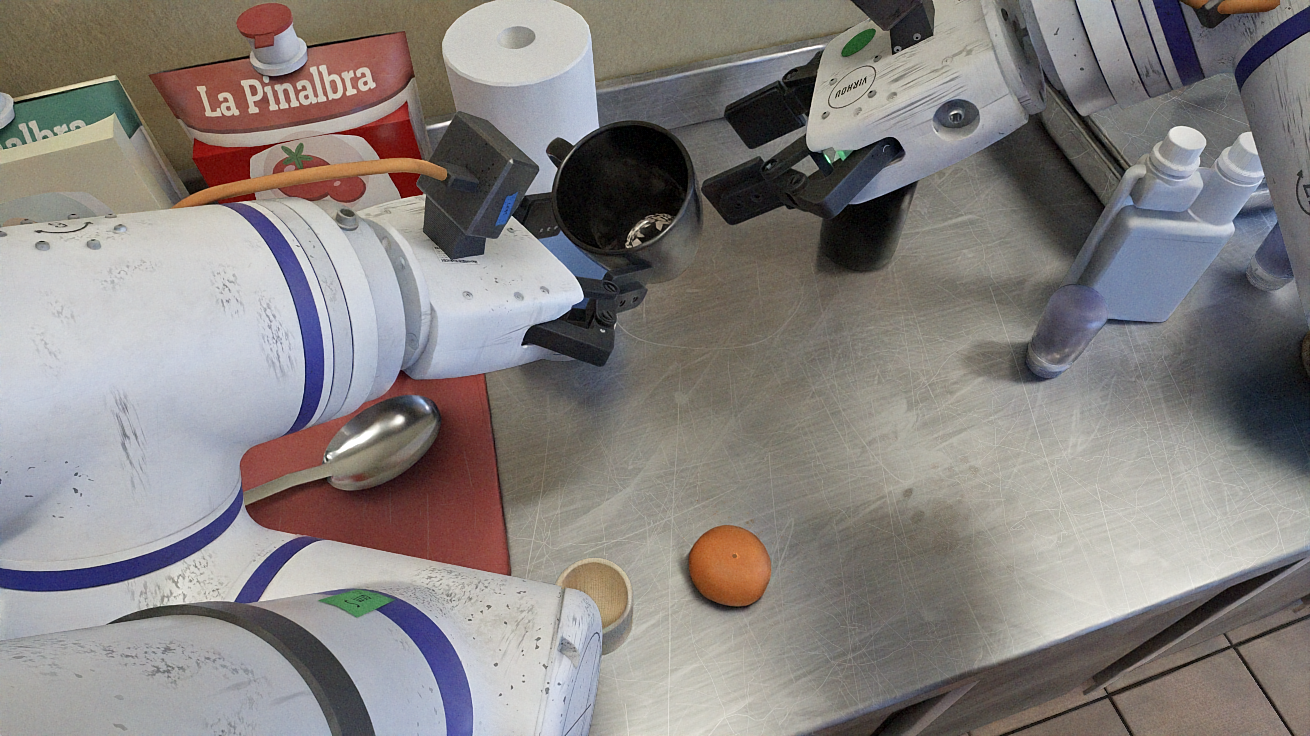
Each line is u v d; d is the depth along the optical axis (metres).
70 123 0.635
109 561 0.289
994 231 0.843
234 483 0.334
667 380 0.744
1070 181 0.884
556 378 0.746
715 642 0.614
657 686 0.596
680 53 0.889
